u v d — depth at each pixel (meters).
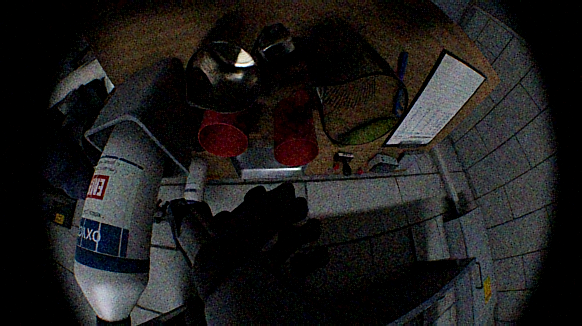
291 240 0.098
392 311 0.237
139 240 0.111
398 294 0.310
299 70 0.227
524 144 0.311
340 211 0.539
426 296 0.234
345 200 0.560
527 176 0.299
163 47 0.140
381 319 0.222
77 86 0.164
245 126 0.212
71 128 0.147
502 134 0.458
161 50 0.143
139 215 0.118
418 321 0.366
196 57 0.127
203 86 0.152
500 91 0.416
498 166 0.504
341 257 0.469
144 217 0.126
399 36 0.168
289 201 0.082
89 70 0.174
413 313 0.207
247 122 0.220
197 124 0.245
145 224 0.126
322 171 0.564
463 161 0.792
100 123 0.094
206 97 0.149
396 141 0.426
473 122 0.673
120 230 0.090
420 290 0.277
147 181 0.137
